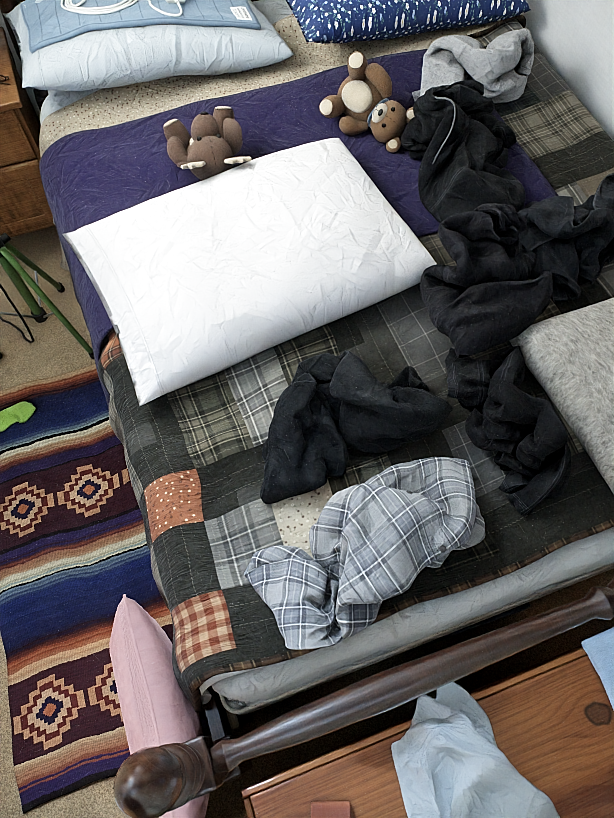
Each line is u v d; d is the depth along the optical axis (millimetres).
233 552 1135
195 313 1221
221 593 1092
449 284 1319
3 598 1691
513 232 1233
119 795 598
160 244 1291
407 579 997
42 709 1569
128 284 1269
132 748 1161
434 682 910
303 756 1522
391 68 1714
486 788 1056
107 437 1910
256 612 1079
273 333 1263
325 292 1272
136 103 1680
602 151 1602
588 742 1126
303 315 1270
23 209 2003
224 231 1322
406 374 1260
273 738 878
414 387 1207
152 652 1221
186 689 1114
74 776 1499
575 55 1798
